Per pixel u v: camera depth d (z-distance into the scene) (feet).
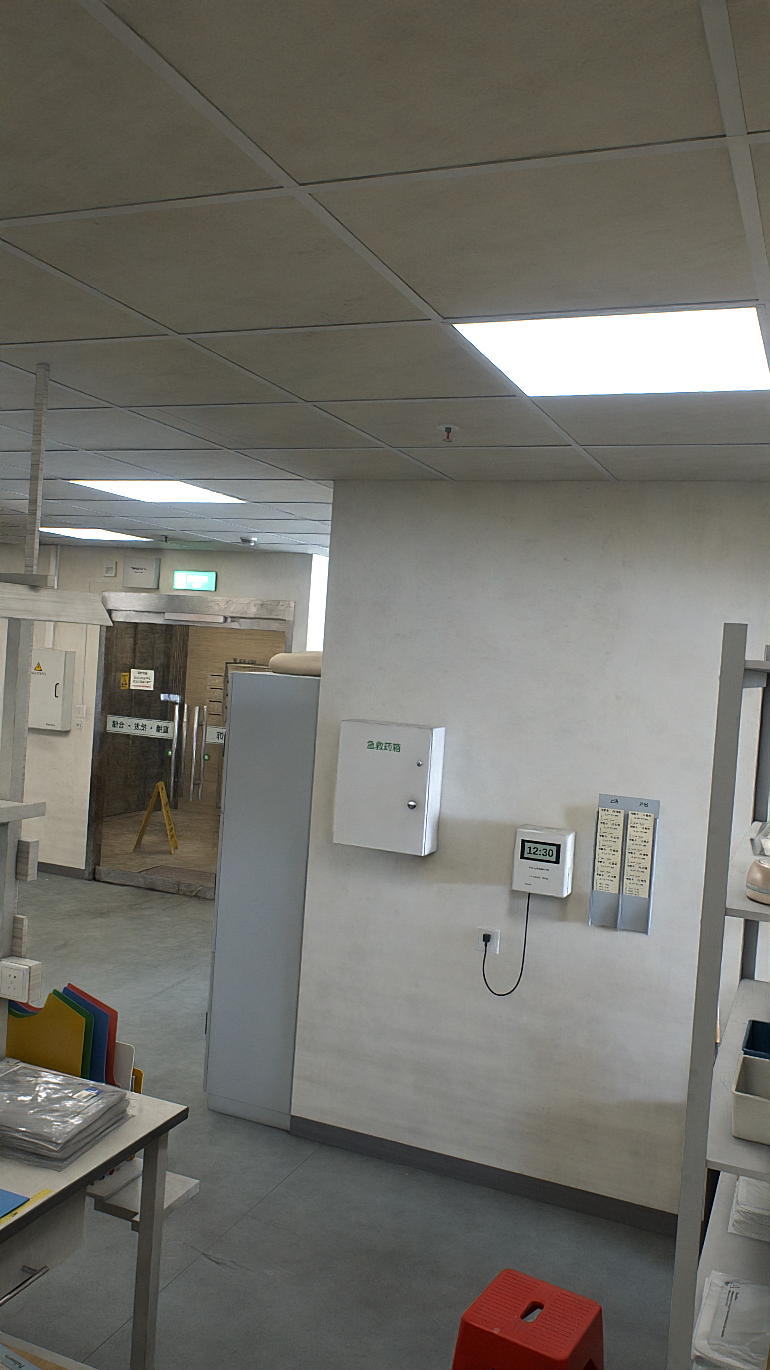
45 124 4.524
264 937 14.071
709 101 3.982
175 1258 10.913
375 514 13.407
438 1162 13.053
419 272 5.982
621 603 12.231
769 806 11.614
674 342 6.888
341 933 13.572
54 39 3.865
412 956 13.201
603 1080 12.295
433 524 13.110
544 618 12.575
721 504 11.814
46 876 27.248
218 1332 9.795
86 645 27.182
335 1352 9.630
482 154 4.527
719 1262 6.269
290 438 11.065
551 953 12.532
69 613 7.394
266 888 14.062
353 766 12.959
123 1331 9.717
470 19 3.574
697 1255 4.981
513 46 3.714
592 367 7.598
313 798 13.728
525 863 12.243
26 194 5.273
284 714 13.967
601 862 12.175
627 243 5.370
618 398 8.476
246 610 25.377
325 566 25.372
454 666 13.001
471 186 4.842
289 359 7.997
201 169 4.854
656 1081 12.066
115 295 6.766
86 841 27.142
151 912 24.431
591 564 12.364
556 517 12.523
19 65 4.061
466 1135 12.927
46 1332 9.630
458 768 12.978
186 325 7.309
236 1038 14.230
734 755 4.924
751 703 11.688
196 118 4.380
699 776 11.896
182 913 24.531
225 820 14.303
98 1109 7.410
